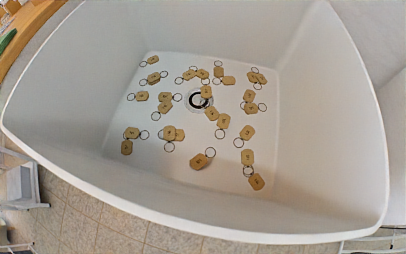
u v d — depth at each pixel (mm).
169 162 417
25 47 194
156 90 505
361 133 150
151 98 494
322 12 253
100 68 371
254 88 501
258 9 352
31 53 216
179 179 400
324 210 174
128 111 479
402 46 262
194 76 513
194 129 451
